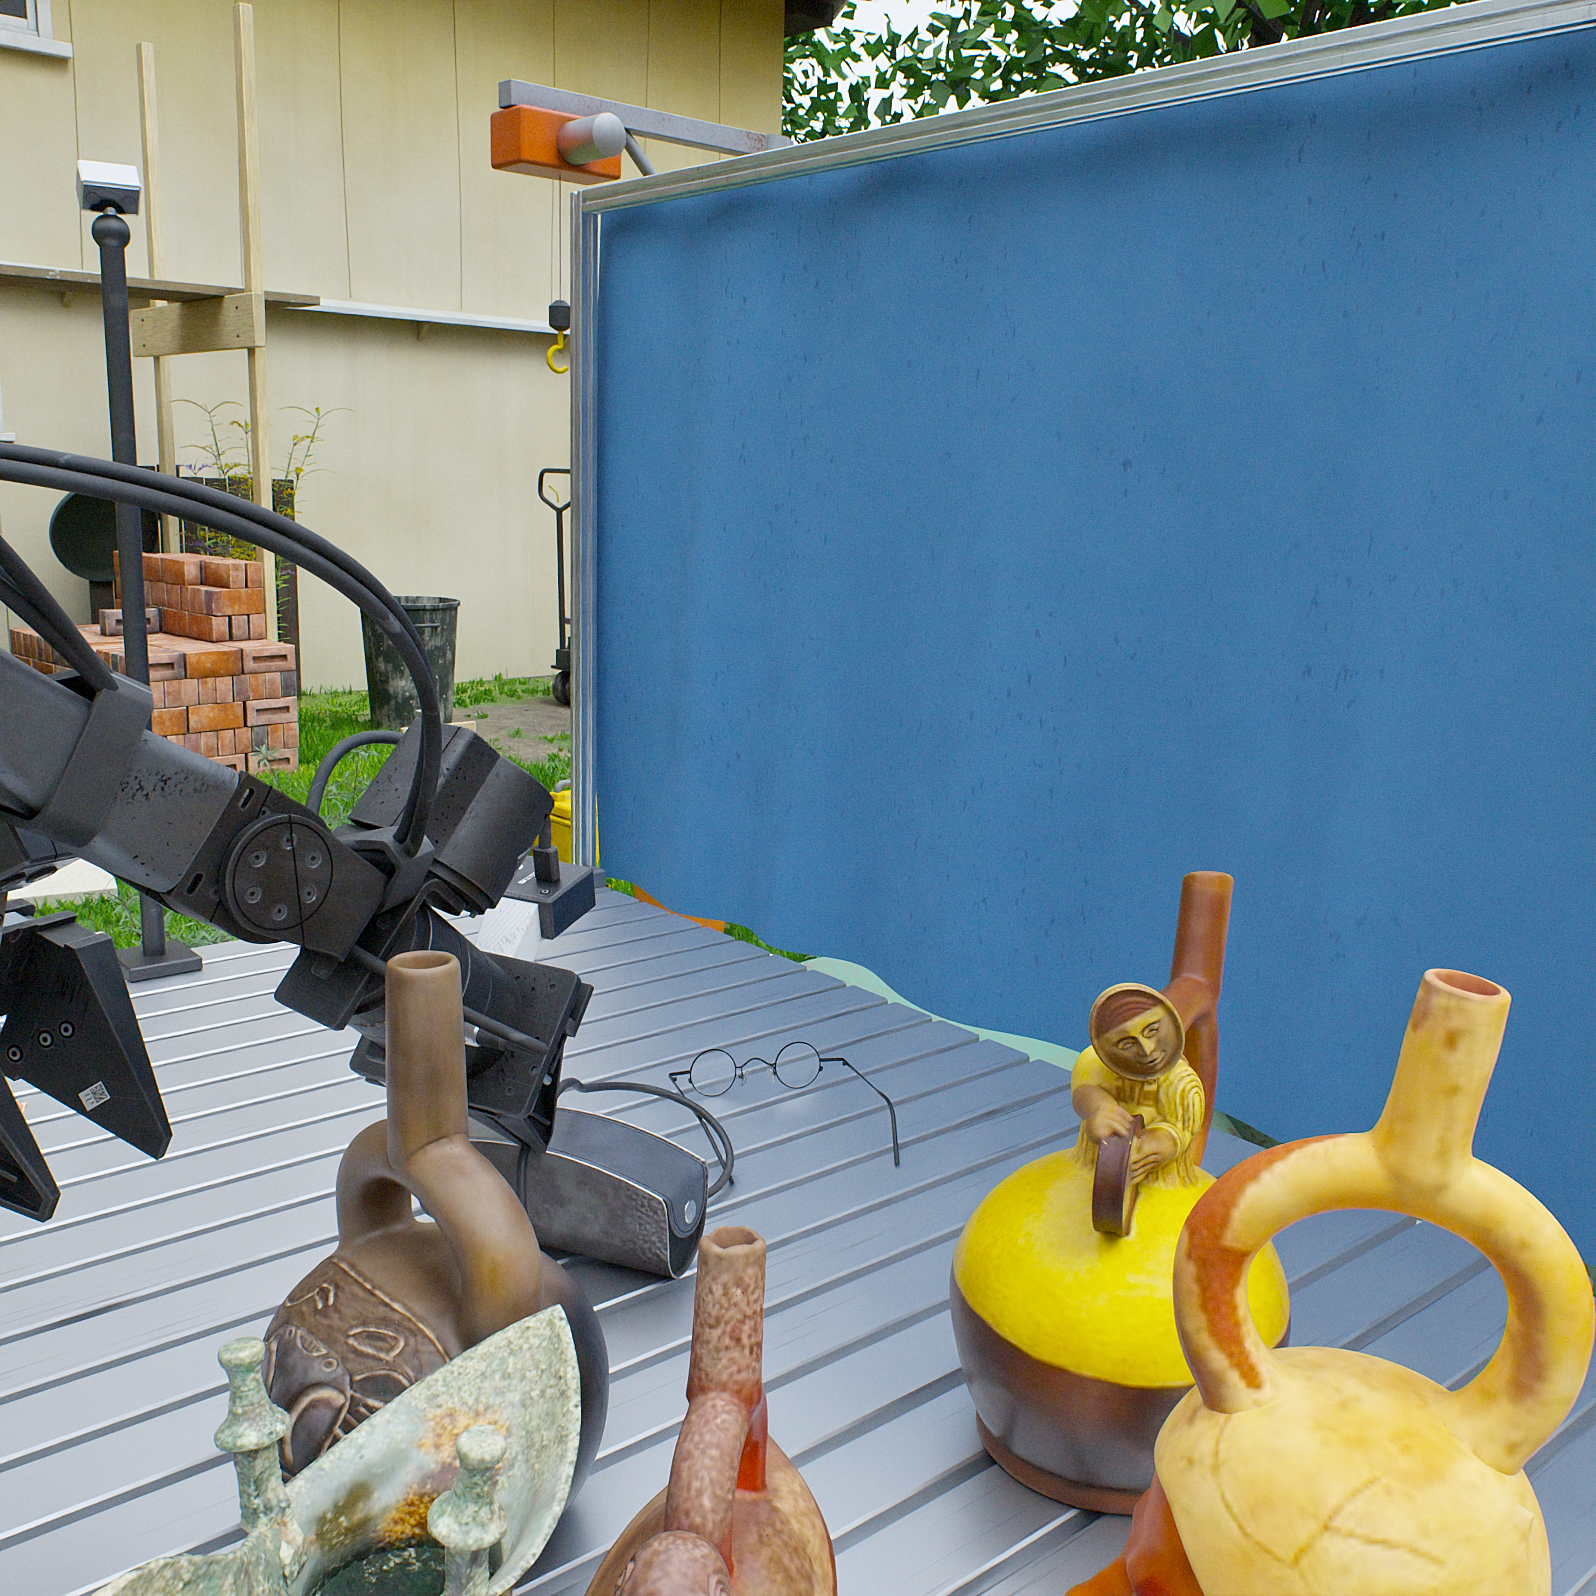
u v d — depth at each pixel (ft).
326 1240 2.843
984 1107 3.504
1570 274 2.717
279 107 24.806
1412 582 3.011
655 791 5.075
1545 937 2.949
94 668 1.736
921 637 4.073
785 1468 1.912
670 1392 2.393
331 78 25.283
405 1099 1.938
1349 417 3.112
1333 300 3.110
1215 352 3.304
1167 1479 1.469
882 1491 2.176
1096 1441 2.078
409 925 2.162
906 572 4.090
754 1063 3.722
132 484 1.535
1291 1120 3.336
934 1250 2.854
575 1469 1.970
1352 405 3.104
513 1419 1.420
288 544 1.598
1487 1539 1.349
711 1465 1.620
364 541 27.089
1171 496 3.432
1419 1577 1.327
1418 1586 1.325
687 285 4.658
